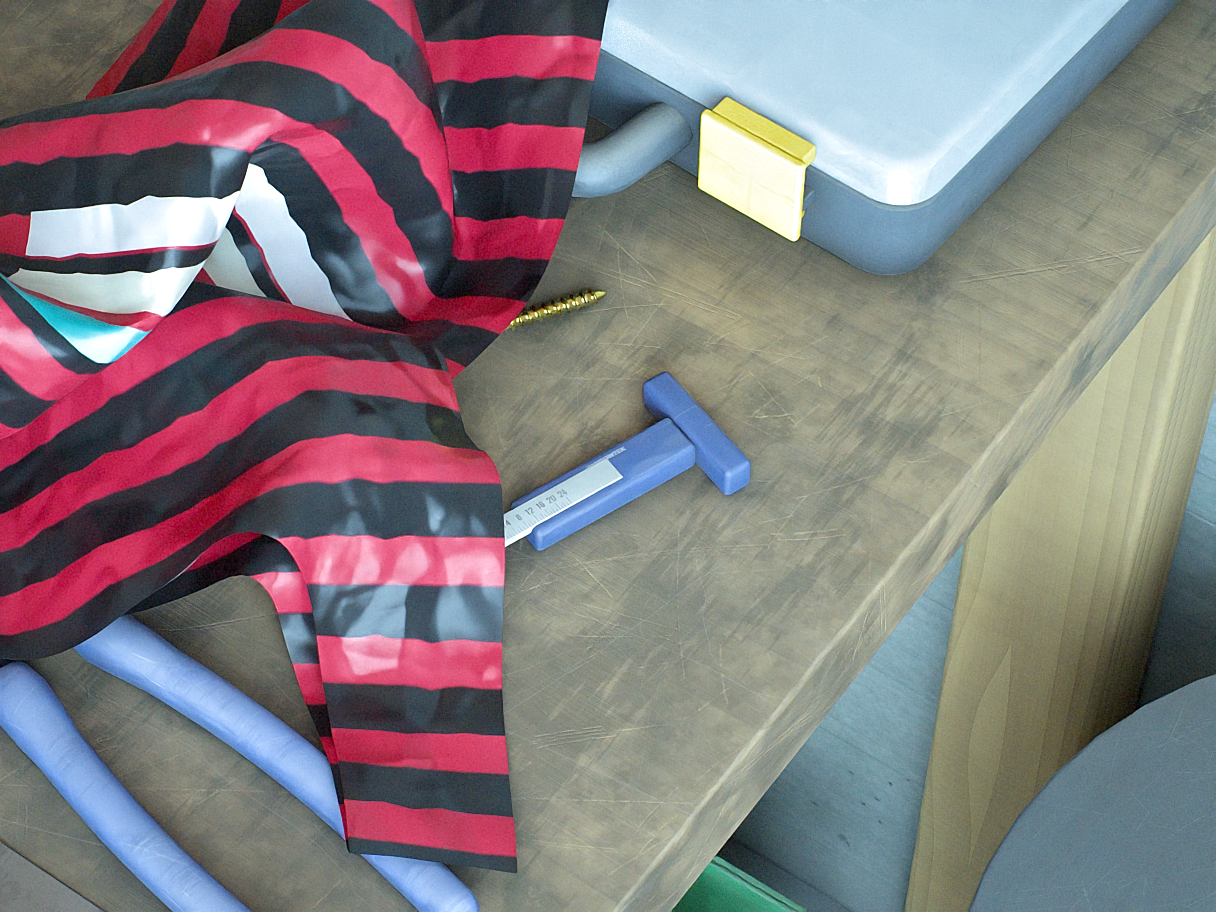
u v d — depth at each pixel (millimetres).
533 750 887
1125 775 1197
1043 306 995
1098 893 1158
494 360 979
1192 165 1035
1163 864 1162
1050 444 1298
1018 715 1451
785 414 966
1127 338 1223
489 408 967
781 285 1000
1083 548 1333
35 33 1072
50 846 866
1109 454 1279
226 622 915
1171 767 1196
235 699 879
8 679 881
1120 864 1166
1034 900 1161
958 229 1016
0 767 882
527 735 890
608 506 936
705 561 930
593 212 1020
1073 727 1429
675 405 952
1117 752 1206
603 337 986
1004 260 1007
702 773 882
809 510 942
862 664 948
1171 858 1164
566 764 884
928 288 999
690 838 879
